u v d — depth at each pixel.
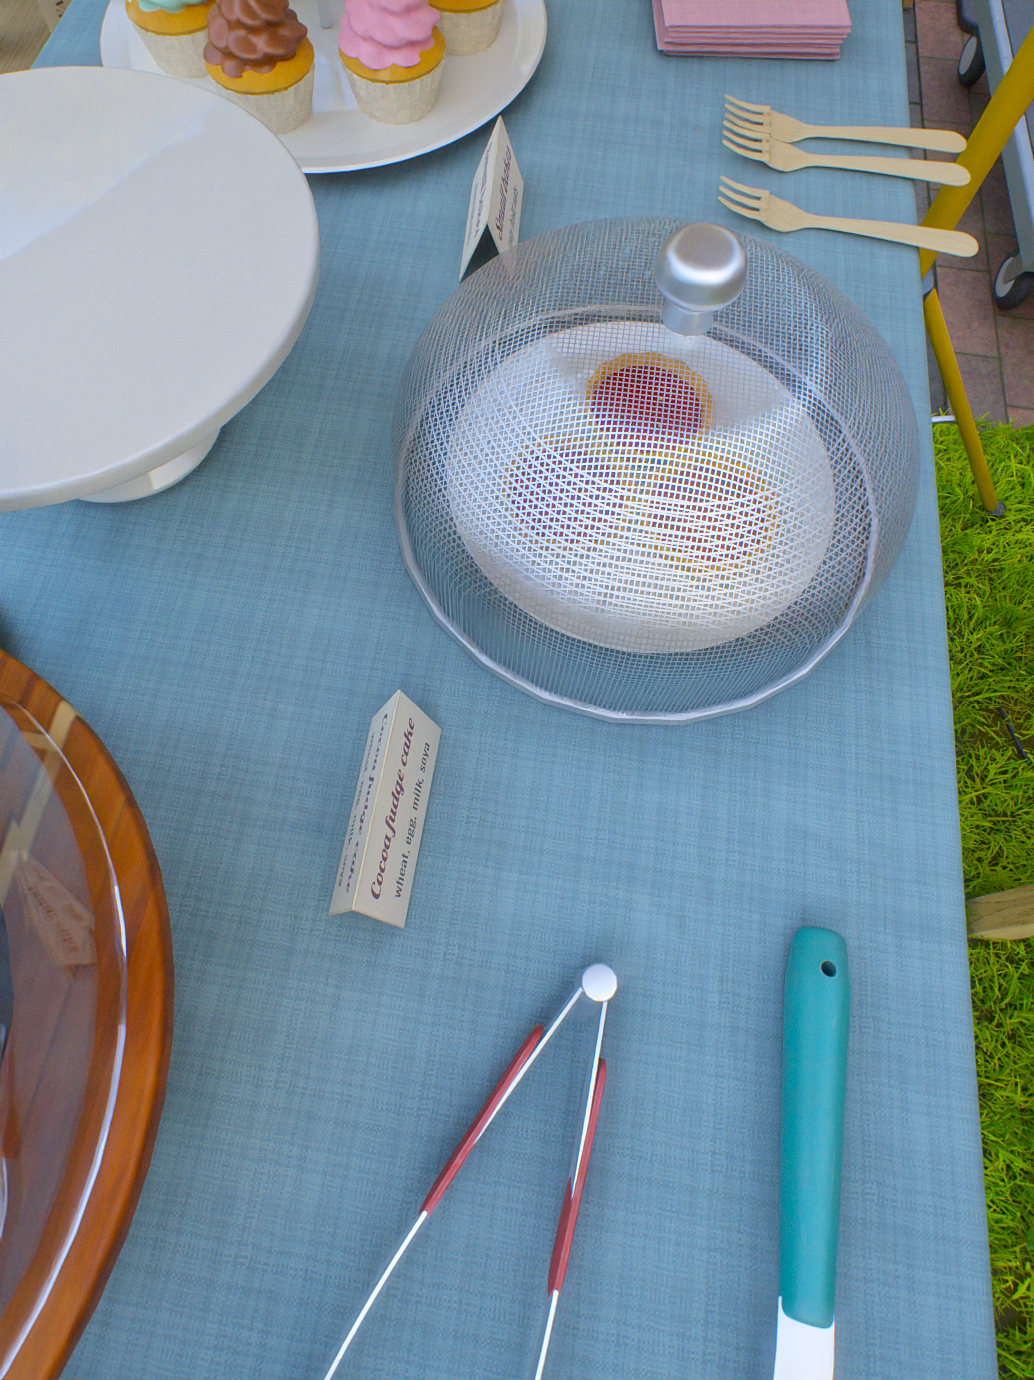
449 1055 0.324
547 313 0.468
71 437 0.307
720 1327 0.290
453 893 0.349
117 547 0.415
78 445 0.305
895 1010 0.332
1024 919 0.933
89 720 0.379
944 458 1.331
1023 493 1.314
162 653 0.392
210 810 0.363
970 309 1.470
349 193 0.518
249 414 0.449
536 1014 0.330
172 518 0.422
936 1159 0.311
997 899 0.989
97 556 0.413
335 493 0.429
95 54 0.572
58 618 0.399
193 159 0.368
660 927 0.344
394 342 0.470
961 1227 0.302
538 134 0.541
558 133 0.542
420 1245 0.299
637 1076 0.321
